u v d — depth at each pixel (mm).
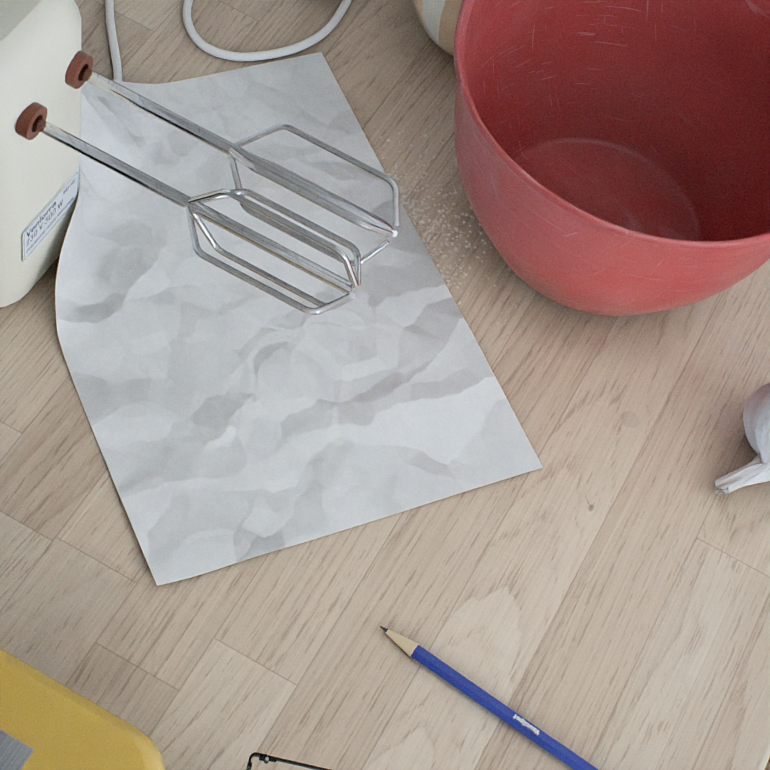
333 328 916
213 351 895
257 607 823
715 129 987
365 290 933
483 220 900
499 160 842
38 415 858
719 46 968
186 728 784
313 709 800
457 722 809
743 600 871
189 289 914
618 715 825
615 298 883
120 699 786
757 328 968
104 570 819
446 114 1014
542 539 870
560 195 985
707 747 824
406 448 884
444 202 978
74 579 814
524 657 833
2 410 856
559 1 955
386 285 938
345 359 907
